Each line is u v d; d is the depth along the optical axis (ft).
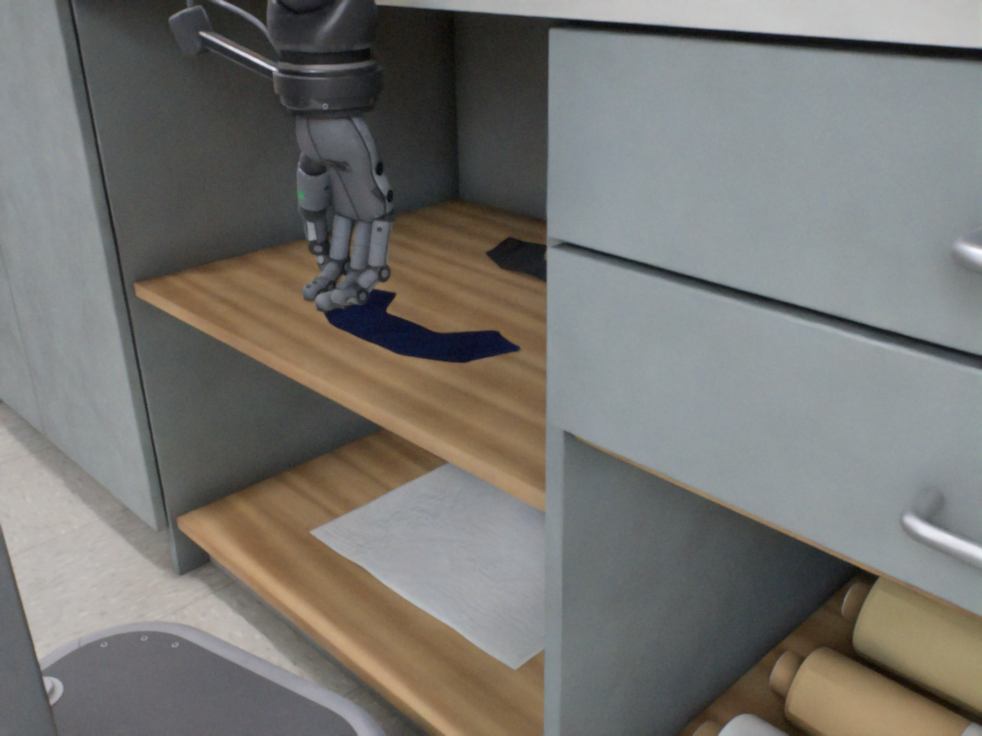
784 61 1.610
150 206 4.099
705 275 1.858
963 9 1.360
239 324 3.685
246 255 4.451
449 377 3.228
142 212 4.082
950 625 3.347
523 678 3.616
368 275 2.116
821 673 3.221
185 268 4.295
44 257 4.565
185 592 4.642
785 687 3.330
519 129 4.832
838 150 1.590
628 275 1.997
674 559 2.982
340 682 4.076
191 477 4.636
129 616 4.488
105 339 4.311
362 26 1.836
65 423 5.126
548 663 2.735
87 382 4.667
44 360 5.055
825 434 1.773
